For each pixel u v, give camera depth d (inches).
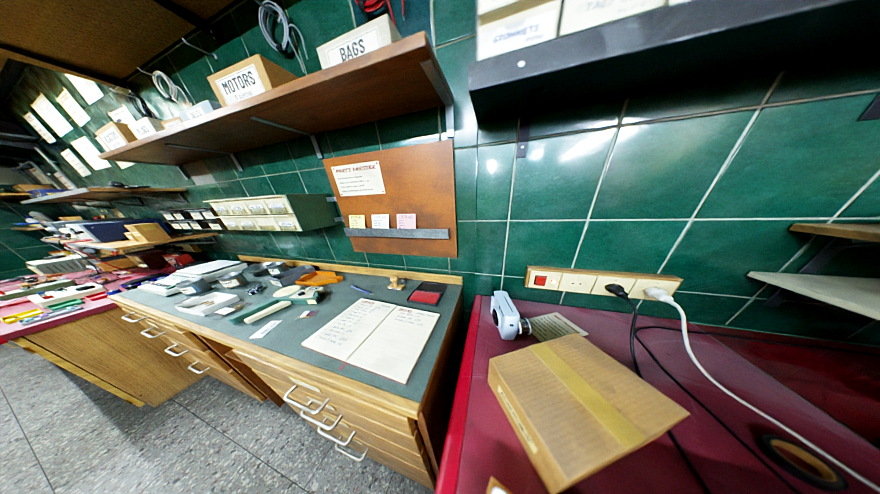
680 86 12.22
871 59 10.17
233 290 29.23
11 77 37.36
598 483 9.35
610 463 9.56
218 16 19.82
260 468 26.94
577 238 19.32
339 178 24.40
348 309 21.78
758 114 12.19
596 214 17.75
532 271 21.41
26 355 51.65
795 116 11.78
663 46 8.53
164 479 26.38
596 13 8.70
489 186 19.52
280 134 22.18
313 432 30.79
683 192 15.11
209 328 20.39
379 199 24.07
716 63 10.00
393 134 20.13
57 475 27.40
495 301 20.74
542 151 16.68
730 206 14.66
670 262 17.78
